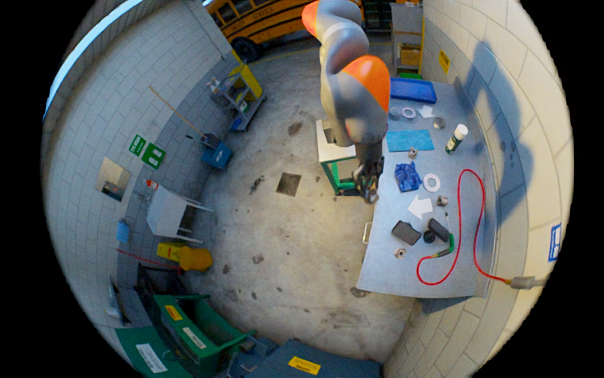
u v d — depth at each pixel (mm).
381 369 535
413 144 794
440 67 1101
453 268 434
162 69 1446
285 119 2633
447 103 832
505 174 351
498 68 293
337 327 1028
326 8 358
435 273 466
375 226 685
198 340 598
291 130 2454
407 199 687
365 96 290
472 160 612
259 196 2065
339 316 1092
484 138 541
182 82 1836
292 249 1596
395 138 850
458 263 433
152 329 504
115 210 1025
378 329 891
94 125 667
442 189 633
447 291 389
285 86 3196
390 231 648
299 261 1509
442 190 631
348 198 1678
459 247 461
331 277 1332
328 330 1031
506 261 197
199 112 2273
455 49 702
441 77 1126
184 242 2120
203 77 2166
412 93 968
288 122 2570
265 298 1379
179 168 2070
